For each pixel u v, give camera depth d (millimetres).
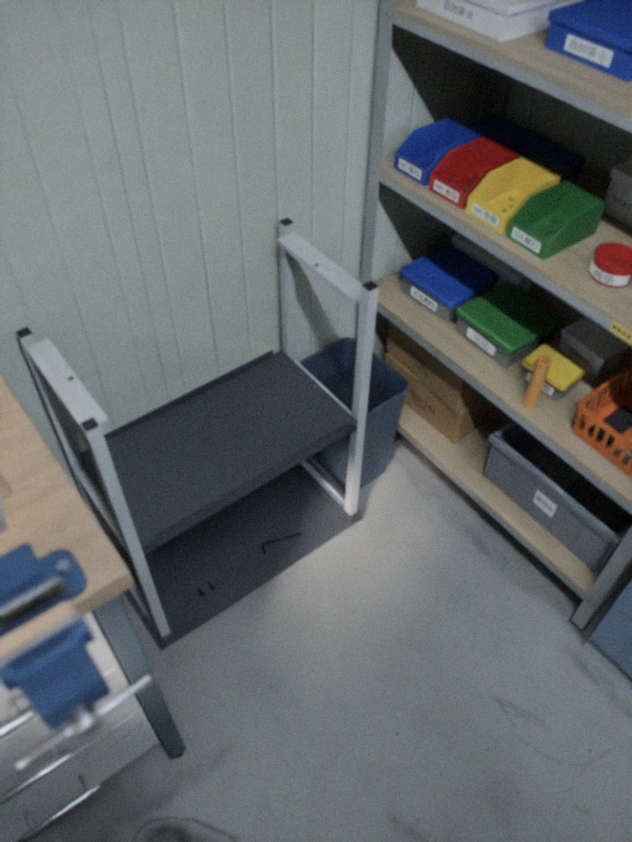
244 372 1729
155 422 1621
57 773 1226
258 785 1521
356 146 1561
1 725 1014
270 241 1580
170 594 1803
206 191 1386
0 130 1070
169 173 1308
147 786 1516
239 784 1522
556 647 1733
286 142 1433
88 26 1055
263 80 1307
